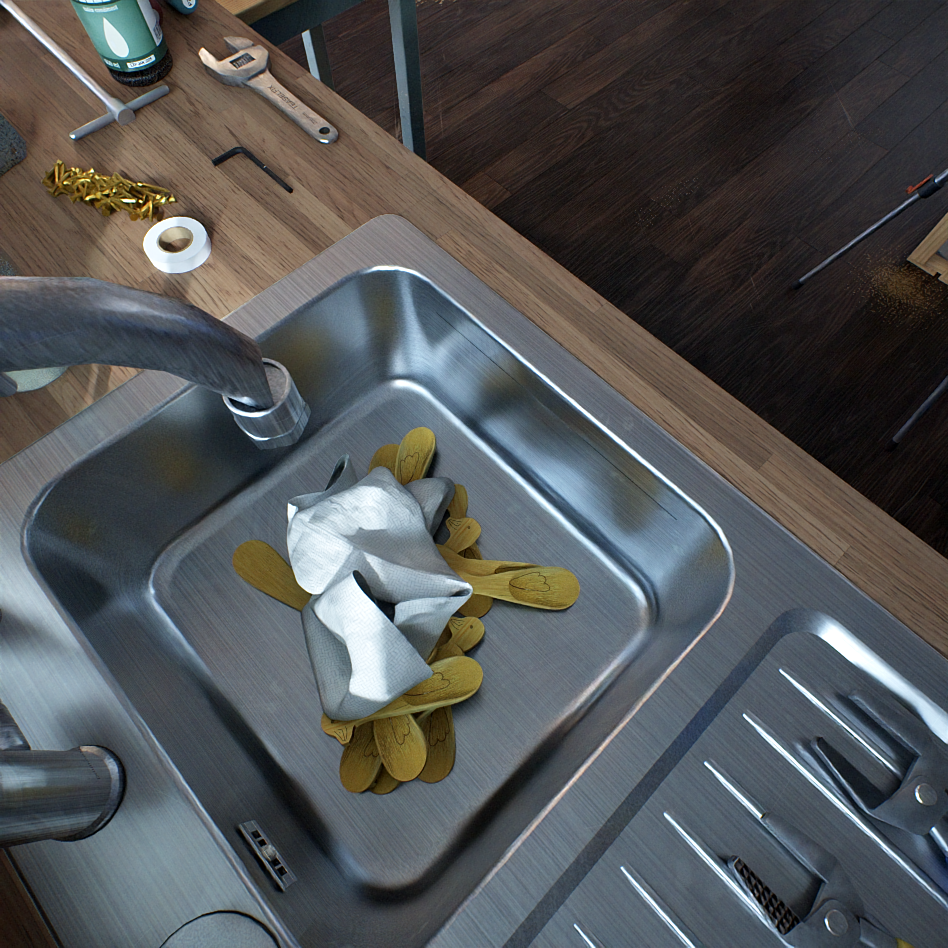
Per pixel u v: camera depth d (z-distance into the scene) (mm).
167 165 605
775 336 1653
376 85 2061
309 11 1096
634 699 415
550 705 561
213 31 691
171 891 358
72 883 360
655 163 1919
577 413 498
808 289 1721
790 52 2147
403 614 474
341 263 552
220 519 629
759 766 396
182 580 606
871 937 347
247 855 381
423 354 647
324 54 1559
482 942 349
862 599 431
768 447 482
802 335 1654
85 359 165
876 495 1465
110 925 352
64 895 357
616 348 520
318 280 544
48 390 499
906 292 1717
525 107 2022
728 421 492
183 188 592
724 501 461
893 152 1946
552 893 360
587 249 1773
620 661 572
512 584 588
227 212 580
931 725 405
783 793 389
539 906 357
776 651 425
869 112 2022
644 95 2050
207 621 590
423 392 691
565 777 396
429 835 519
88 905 355
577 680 570
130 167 603
